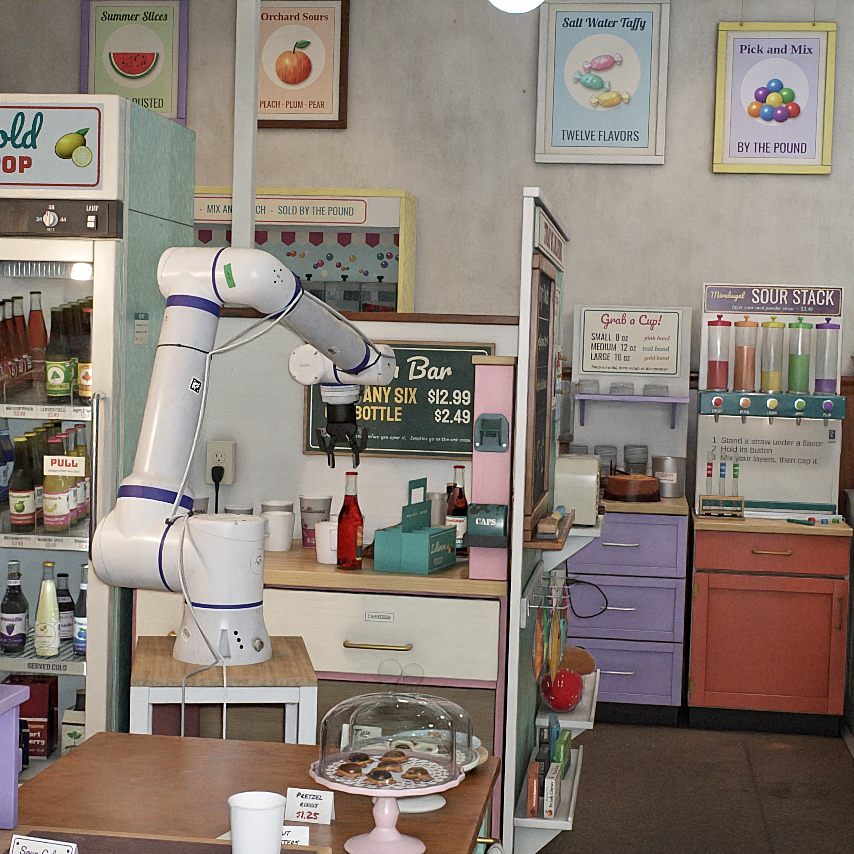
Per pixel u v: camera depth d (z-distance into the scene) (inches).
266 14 268.16
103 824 88.63
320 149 268.49
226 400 174.82
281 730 173.91
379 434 172.23
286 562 154.67
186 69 270.35
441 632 147.97
